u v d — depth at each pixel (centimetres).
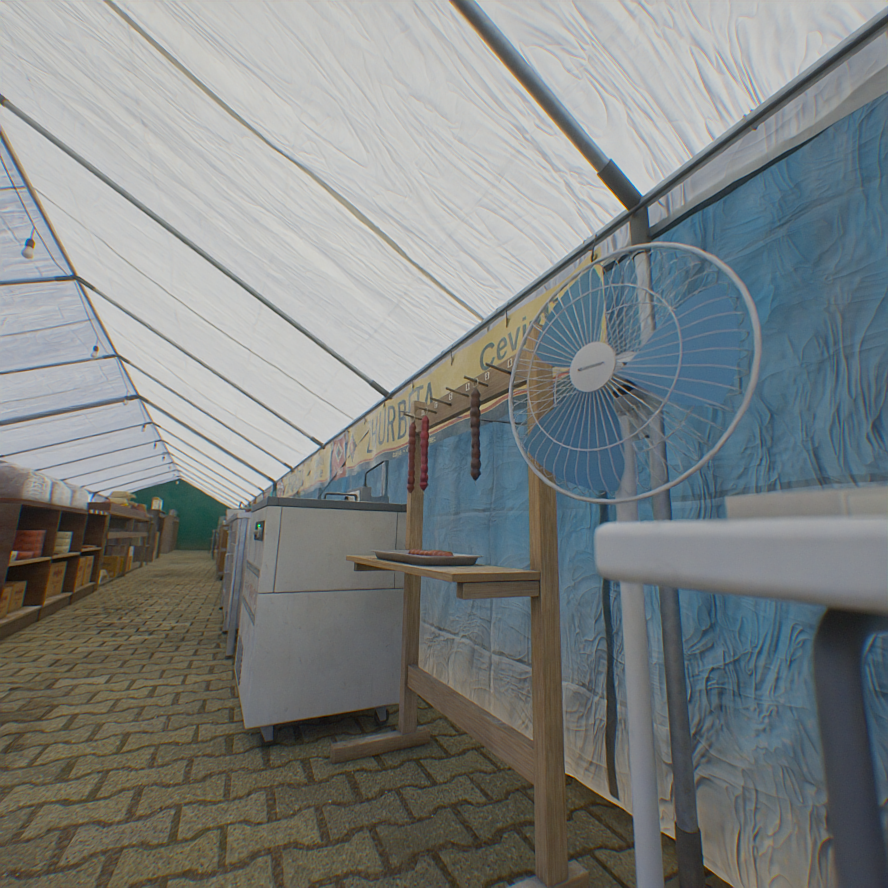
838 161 88.9
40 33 171.4
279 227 201.0
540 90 111.3
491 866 98.9
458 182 146.3
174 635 311.5
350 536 172.5
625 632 64.6
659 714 109.3
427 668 218.8
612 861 101.2
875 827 25.0
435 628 216.2
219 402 503.0
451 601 206.3
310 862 98.9
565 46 104.6
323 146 156.2
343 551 170.2
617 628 123.2
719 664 99.1
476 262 170.4
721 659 98.8
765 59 91.3
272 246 213.5
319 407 380.7
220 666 241.8
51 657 252.0
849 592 21.1
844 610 29.1
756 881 86.8
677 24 92.6
